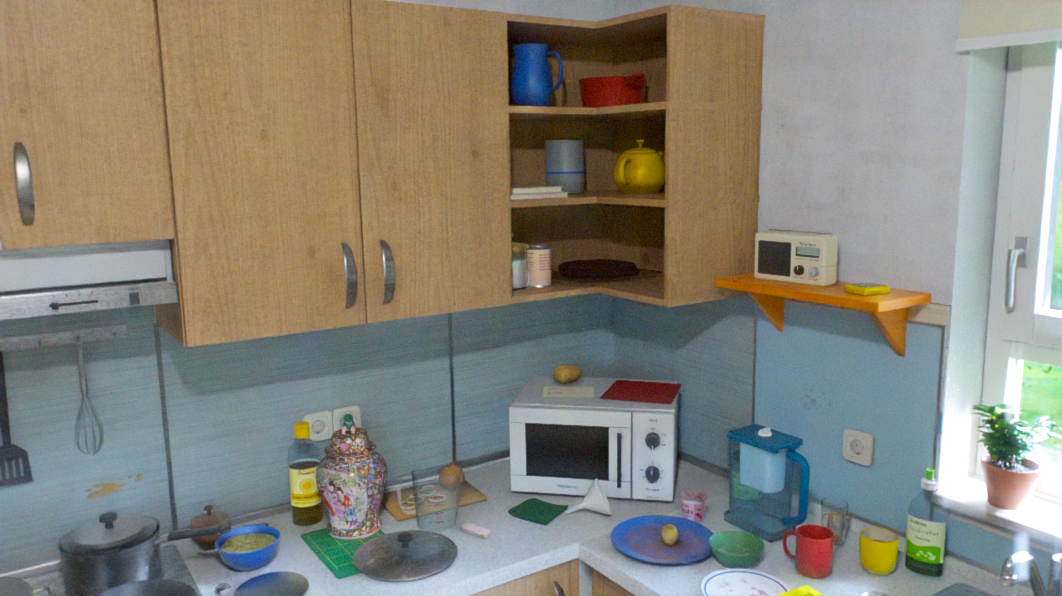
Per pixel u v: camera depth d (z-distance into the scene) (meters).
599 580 2.035
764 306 2.145
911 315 1.891
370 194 1.897
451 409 2.492
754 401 2.308
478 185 2.051
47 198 1.544
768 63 2.159
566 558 2.015
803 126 2.089
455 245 2.037
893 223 1.911
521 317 2.592
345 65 1.825
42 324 1.867
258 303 1.788
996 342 1.890
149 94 1.617
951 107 1.770
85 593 1.765
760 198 2.229
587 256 2.698
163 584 1.749
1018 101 1.796
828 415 2.107
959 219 1.787
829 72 2.010
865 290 1.818
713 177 2.123
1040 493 1.845
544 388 2.442
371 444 2.098
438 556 1.924
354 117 1.852
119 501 2.006
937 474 1.879
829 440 2.113
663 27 2.211
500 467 2.530
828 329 2.079
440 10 1.934
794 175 2.128
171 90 1.638
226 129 1.705
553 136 2.562
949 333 1.825
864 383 2.009
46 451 1.905
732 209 2.177
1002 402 1.894
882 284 1.952
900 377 1.927
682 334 2.526
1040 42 1.591
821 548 1.818
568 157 2.407
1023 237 1.790
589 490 2.177
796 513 2.174
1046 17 1.578
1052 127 1.734
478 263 2.081
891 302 1.764
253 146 1.739
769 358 2.249
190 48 1.647
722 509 2.206
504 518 2.172
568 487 2.279
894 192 1.901
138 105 1.609
